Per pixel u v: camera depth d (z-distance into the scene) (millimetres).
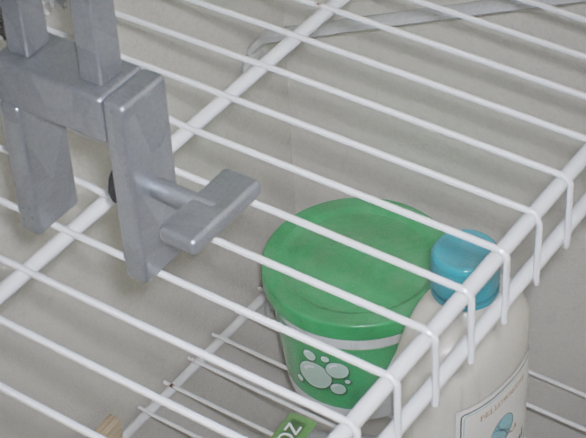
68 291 629
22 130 621
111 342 1007
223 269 1088
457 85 991
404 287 993
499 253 635
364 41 1015
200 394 1119
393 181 1070
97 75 584
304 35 757
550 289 1041
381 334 973
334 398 1023
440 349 826
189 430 1123
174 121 705
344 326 969
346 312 979
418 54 995
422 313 840
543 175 991
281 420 1233
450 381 829
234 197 599
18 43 601
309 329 980
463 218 1051
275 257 1015
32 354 943
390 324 969
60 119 601
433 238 1021
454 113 1005
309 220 1040
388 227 1034
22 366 938
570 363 1068
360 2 999
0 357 918
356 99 710
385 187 1077
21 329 615
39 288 927
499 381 851
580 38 917
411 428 856
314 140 1091
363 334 971
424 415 844
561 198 993
